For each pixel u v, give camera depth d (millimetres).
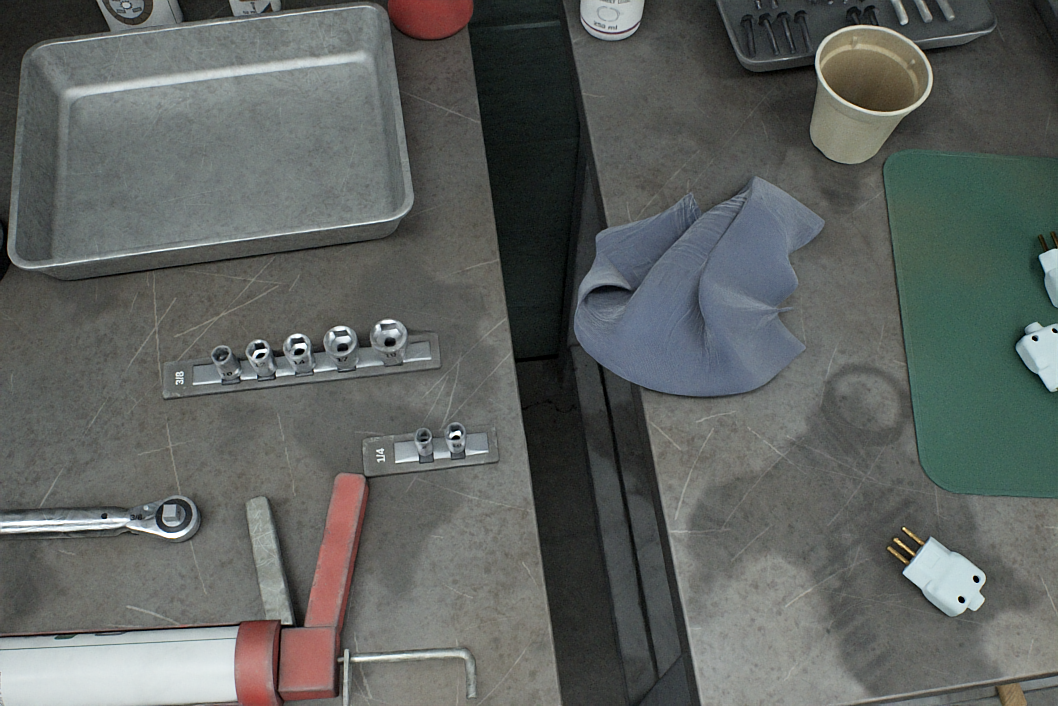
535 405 1753
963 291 822
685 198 831
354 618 700
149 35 865
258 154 866
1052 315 814
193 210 840
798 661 693
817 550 728
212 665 634
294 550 719
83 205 840
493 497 740
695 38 937
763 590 714
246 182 853
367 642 693
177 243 770
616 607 1428
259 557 690
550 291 1589
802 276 827
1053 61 936
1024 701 1357
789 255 836
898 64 844
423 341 787
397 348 749
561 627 1589
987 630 705
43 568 709
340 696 677
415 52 922
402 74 910
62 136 868
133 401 766
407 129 883
